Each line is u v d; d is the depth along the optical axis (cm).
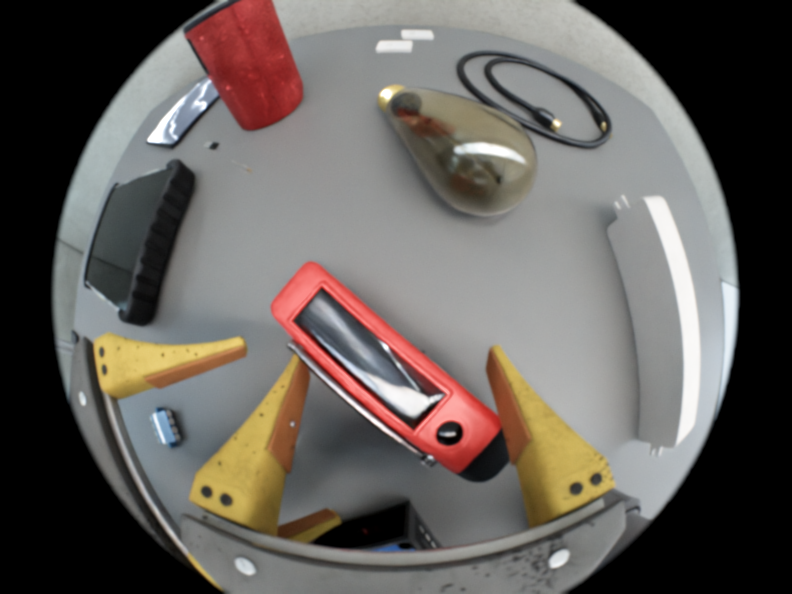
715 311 13.0
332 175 18.1
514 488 12.9
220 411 15.0
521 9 18.7
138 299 14.1
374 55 21.9
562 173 17.2
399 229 16.8
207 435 14.6
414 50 21.9
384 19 27.2
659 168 17.4
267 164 18.9
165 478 13.5
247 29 9.0
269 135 19.7
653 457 11.3
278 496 6.7
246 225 17.7
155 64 17.9
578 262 15.7
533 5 16.3
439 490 13.3
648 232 11.1
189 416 14.9
